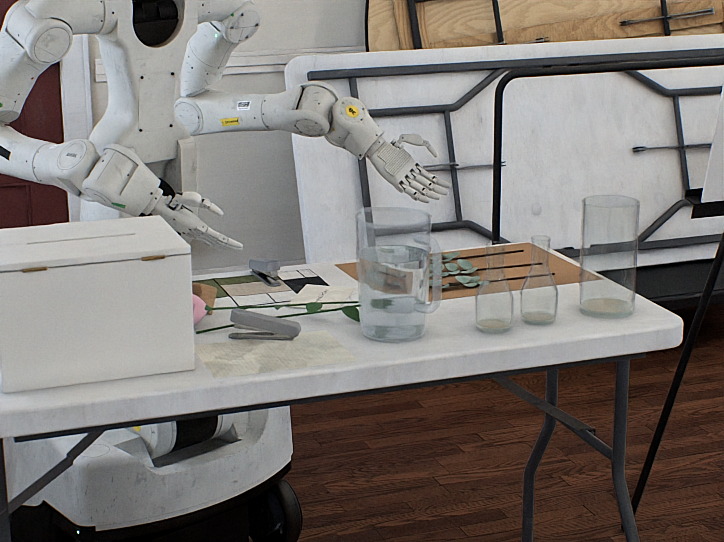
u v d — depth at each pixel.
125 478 2.874
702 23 4.946
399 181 3.018
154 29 2.837
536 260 2.888
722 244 3.066
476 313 2.556
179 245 2.231
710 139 4.847
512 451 3.826
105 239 2.269
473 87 4.580
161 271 2.221
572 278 2.763
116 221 2.382
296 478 3.667
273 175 4.748
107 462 2.857
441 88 4.544
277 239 4.811
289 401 2.331
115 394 2.178
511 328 2.473
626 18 4.847
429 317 2.535
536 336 2.431
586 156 4.692
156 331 2.243
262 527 3.224
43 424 2.140
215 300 2.635
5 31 2.713
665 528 3.380
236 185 4.713
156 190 2.595
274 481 3.153
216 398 2.225
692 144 4.800
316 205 4.384
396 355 2.342
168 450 2.987
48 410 2.137
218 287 2.713
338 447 3.859
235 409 2.301
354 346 2.387
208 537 3.084
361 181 4.416
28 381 2.193
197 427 3.004
